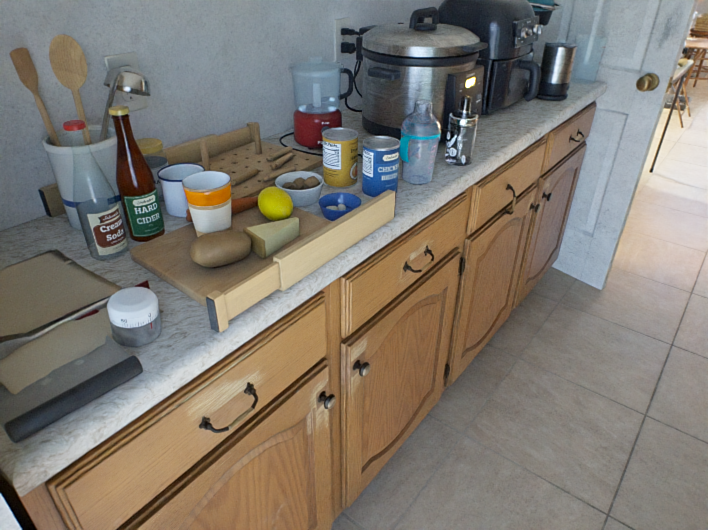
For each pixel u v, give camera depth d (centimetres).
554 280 246.4
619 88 202.0
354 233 91.0
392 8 167.3
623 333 213.9
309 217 97.1
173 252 86.0
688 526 143.9
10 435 54.5
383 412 130.5
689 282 246.2
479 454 163.2
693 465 160.6
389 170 105.1
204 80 120.2
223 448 82.6
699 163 377.1
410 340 128.8
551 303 230.9
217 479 82.8
